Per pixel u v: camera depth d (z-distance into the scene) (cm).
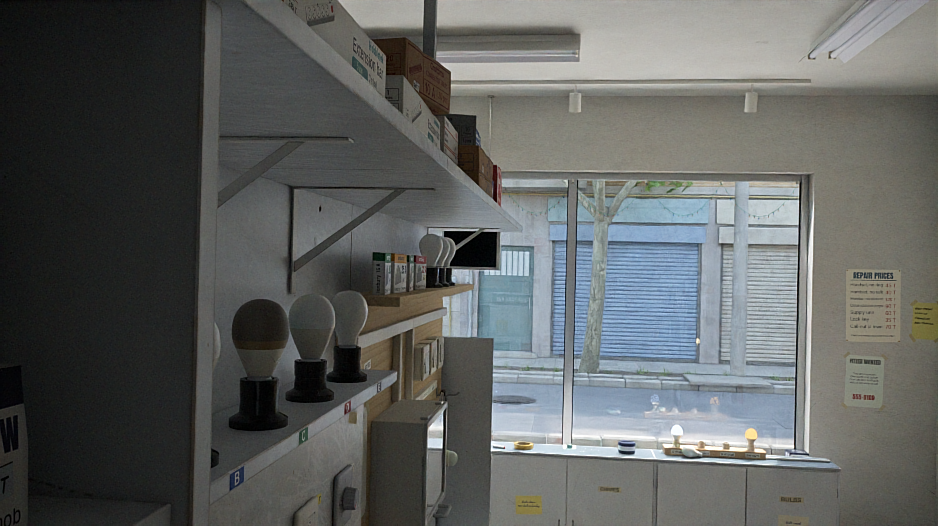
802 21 333.5
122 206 33.4
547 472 430.7
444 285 211.5
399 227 193.5
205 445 34.1
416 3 322.0
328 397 102.4
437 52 374.9
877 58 387.6
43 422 33.7
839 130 469.4
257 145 76.2
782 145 473.2
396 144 73.5
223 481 66.0
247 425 83.5
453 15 336.3
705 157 478.4
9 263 34.0
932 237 462.8
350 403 104.7
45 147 33.8
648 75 432.0
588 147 486.8
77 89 33.7
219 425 85.9
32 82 33.9
